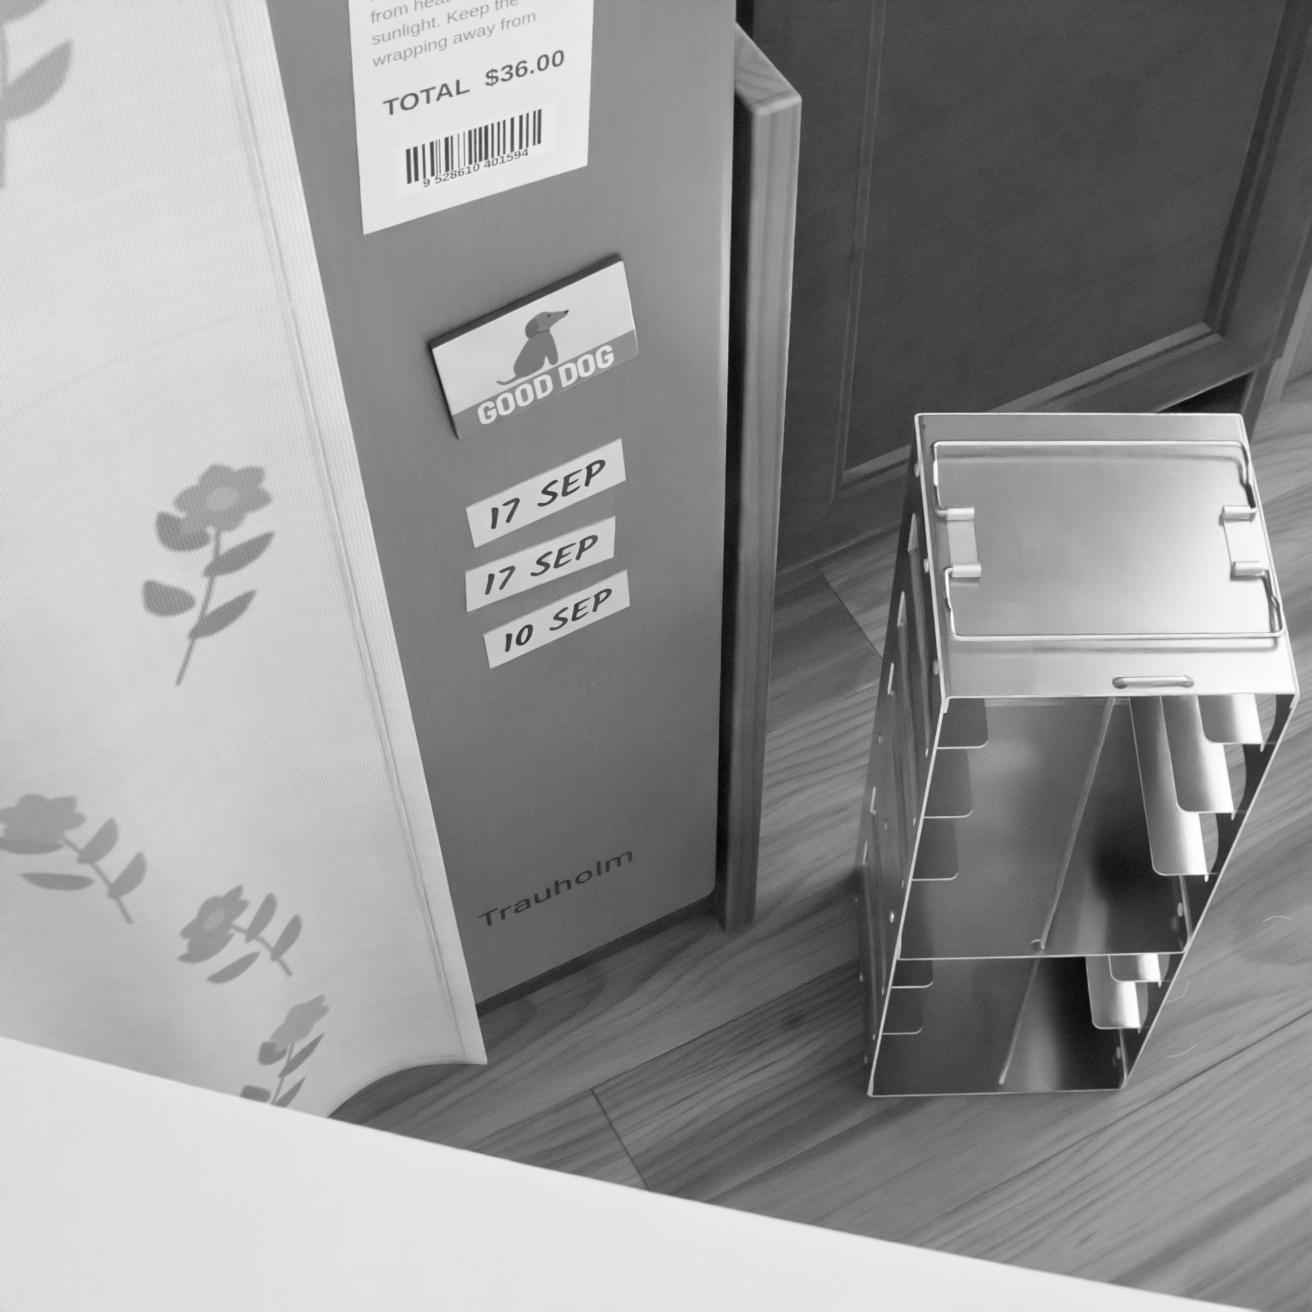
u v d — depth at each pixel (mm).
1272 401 1401
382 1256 315
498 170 644
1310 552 1339
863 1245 315
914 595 904
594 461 780
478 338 693
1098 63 970
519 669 863
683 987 1174
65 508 578
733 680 980
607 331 721
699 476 821
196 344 561
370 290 658
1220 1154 1115
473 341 692
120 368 555
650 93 650
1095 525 853
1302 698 1277
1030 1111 1131
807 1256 315
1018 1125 1126
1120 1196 1103
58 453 562
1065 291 1103
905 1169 1113
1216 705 872
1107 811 1038
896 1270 313
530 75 620
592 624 864
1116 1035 1147
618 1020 1163
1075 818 896
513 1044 1155
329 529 642
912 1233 1093
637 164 672
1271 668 814
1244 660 816
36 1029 777
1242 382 1320
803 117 891
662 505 824
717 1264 314
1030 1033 1154
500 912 1015
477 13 591
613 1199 320
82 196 504
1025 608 831
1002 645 821
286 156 521
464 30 594
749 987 1174
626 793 986
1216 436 879
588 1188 321
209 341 562
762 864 1217
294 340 573
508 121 630
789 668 1291
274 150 518
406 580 781
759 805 1085
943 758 924
